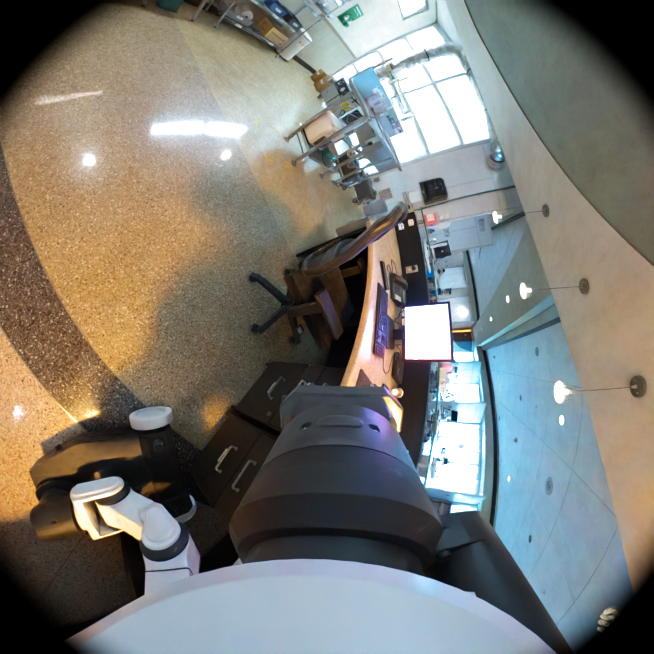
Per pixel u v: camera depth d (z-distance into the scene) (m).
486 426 6.082
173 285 0.818
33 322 0.278
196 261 0.917
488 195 2.084
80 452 0.320
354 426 0.082
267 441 0.715
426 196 2.598
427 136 2.152
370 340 0.941
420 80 1.596
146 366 0.698
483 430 6.268
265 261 1.329
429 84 1.573
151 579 0.140
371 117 1.161
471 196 2.246
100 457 0.378
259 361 1.257
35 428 0.236
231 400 1.063
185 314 0.873
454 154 2.058
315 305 0.859
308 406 0.145
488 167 1.868
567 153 0.448
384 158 1.740
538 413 2.696
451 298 12.104
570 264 0.854
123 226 0.576
